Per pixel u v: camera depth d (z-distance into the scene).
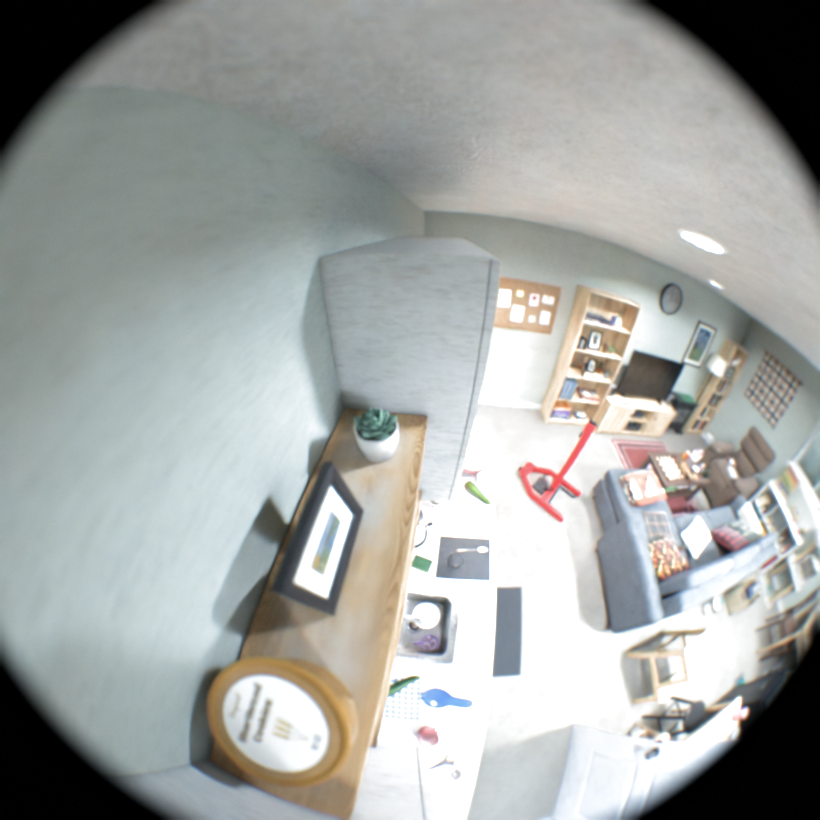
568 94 0.091
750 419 1.485
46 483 0.052
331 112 0.183
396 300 0.435
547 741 0.547
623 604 1.074
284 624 0.252
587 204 0.577
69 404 0.074
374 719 0.156
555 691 0.876
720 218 0.140
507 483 2.466
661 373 2.286
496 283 0.384
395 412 0.605
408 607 1.053
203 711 0.102
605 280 2.084
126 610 0.087
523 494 2.344
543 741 0.558
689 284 1.653
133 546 0.116
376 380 0.555
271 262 0.281
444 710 0.543
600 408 2.830
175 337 0.166
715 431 2.270
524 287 2.397
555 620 1.345
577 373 2.674
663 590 0.854
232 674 0.142
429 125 0.241
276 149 0.207
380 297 0.436
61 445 0.067
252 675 0.148
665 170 0.136
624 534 1.367
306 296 0.389
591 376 2.627
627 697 0.586
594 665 0.941
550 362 2.900
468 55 0.074
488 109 0.170
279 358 0.342
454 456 0.670
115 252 0.087
